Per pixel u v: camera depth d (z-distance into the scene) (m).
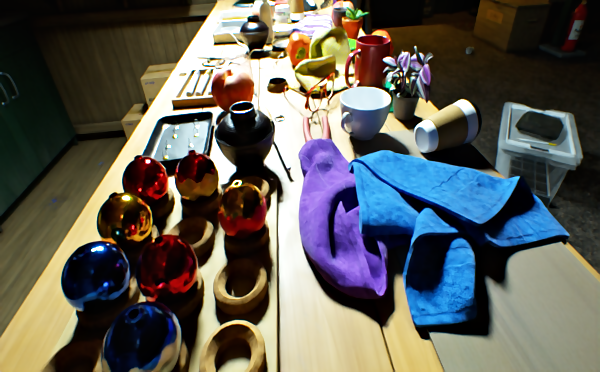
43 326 0.331
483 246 0.386
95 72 2.429
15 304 1.486
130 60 2.421
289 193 0.483
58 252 0.409
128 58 2.411
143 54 2.410
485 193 0.429
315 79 0.772
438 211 0.406
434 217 0.381
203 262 0.371
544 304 0.325
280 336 0.313
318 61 0.795
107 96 2.528
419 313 0.318
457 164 0.519
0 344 0.318
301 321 0.325
